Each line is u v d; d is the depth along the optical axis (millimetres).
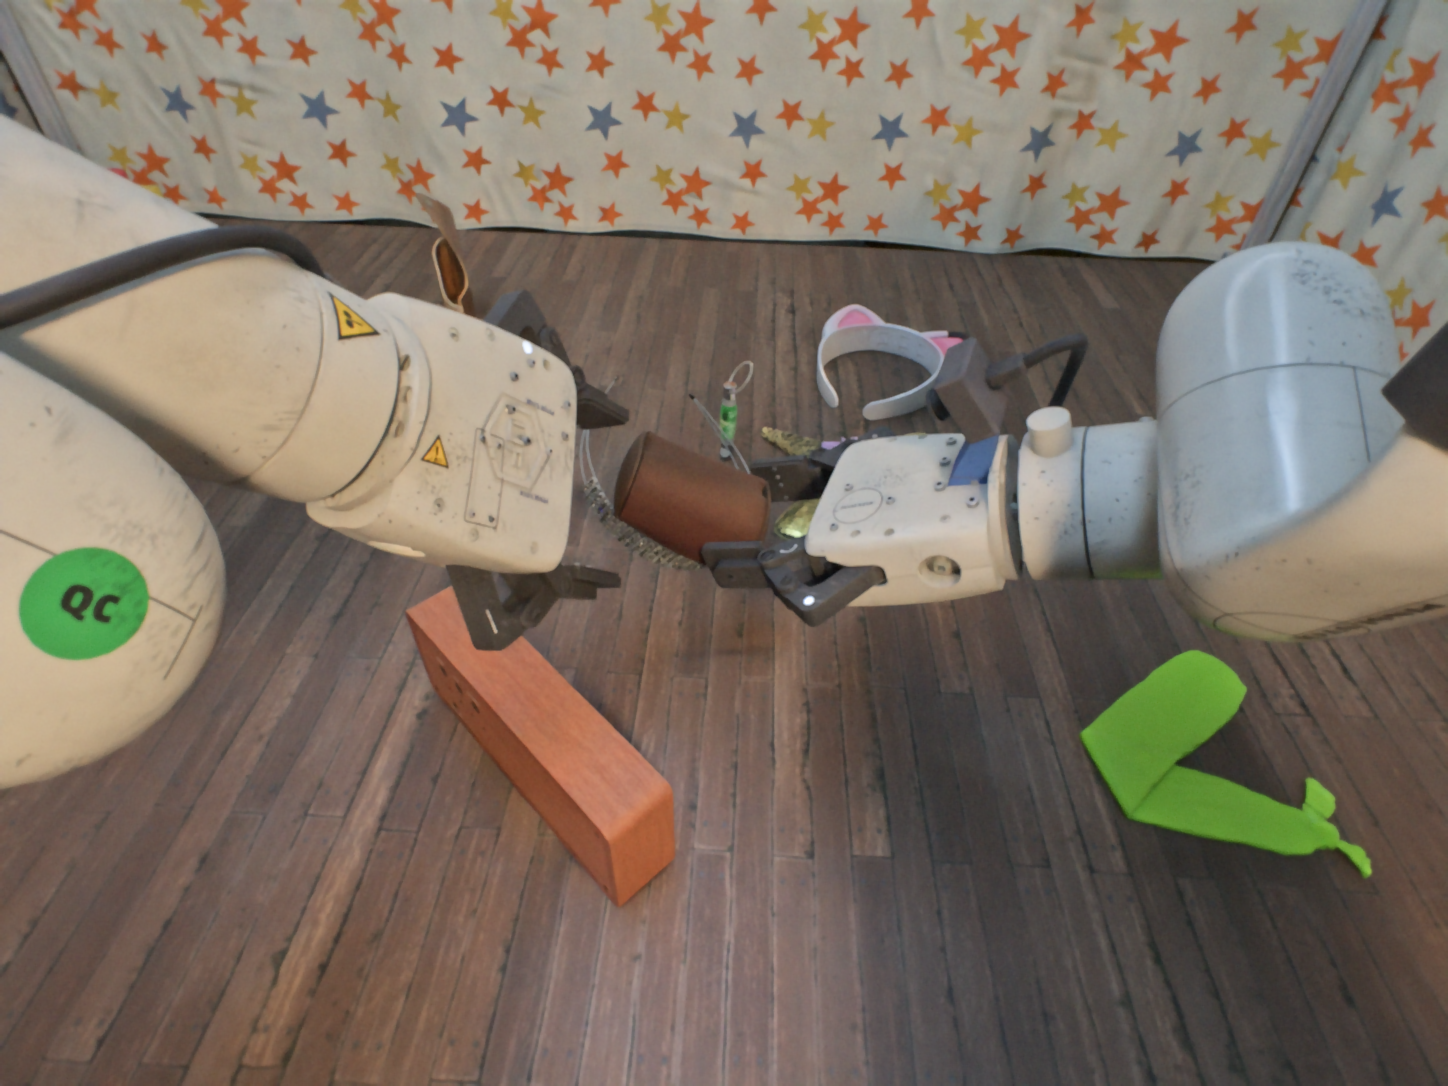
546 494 344
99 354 190
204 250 202
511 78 967
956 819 455
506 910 411
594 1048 366
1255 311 272
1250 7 876
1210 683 530
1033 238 1066
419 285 947
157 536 156
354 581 583
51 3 934
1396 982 396
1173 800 465
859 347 851
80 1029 366
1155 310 948
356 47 959
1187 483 273
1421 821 462
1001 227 1039
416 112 983
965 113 962
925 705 514
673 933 405
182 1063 358
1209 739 500
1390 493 195
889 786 470
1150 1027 378
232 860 427
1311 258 272
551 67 950
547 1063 361
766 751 485
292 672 520
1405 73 828
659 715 503
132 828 439
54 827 438
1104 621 572
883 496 416
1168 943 407
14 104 974
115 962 388
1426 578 208
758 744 489
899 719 505
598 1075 358
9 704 136
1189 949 405
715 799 461
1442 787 479
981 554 380
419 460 283
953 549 382
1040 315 930
